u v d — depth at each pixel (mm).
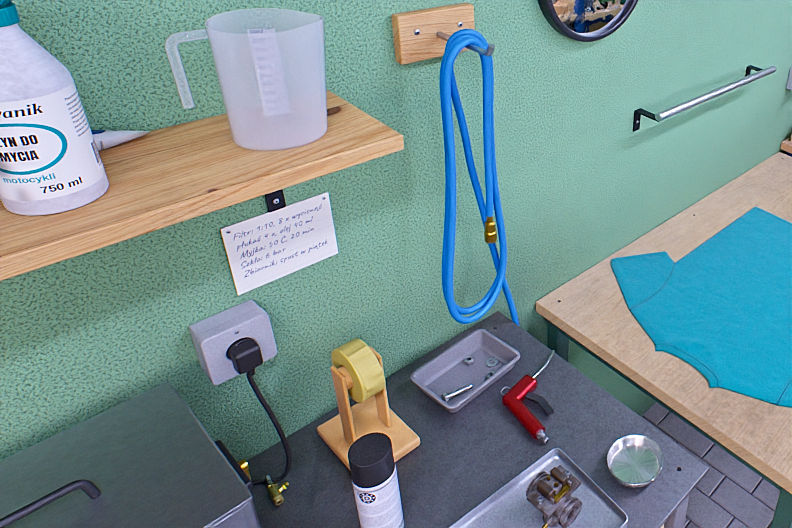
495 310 1464
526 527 1037
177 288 900
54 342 807
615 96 1536
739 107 2070
